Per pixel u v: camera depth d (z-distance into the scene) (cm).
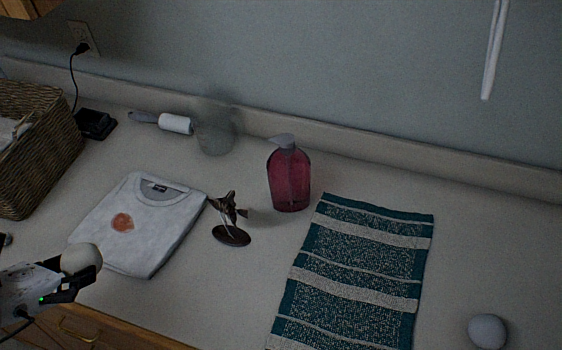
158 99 137.5
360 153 123.3
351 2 94.5
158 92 135.1
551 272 99.9
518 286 98.2
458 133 109.1
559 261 101.6
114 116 143.7
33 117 134.5
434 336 92.1
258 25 107.1
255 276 103.4
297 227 111.7
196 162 128.3
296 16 101.6
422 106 107.2
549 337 90.6
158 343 94.6
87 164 130.2
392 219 111.0
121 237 109.1
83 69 143.3
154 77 133.9
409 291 98.2
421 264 102.3
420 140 115.0
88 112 139.4
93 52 134.7
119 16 121.1
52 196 122.9
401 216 111.4
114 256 105.6
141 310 99.5
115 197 117.5
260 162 126.9
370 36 98.7
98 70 140.9
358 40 100.4
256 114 126.8
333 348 91.3
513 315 94.0
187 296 101.1
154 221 111.4
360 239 107.6
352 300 97.9
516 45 88.7
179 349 93.2
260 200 117.9
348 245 106.9
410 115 110.4
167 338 95.0
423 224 109.4
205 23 112.4
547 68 89.8
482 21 87.7
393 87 106.2
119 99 144.6
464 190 116.3
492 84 42.2
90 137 136.5
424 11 90.3
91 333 116.2
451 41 92.9
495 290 97.9
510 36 87.9
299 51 108.3
